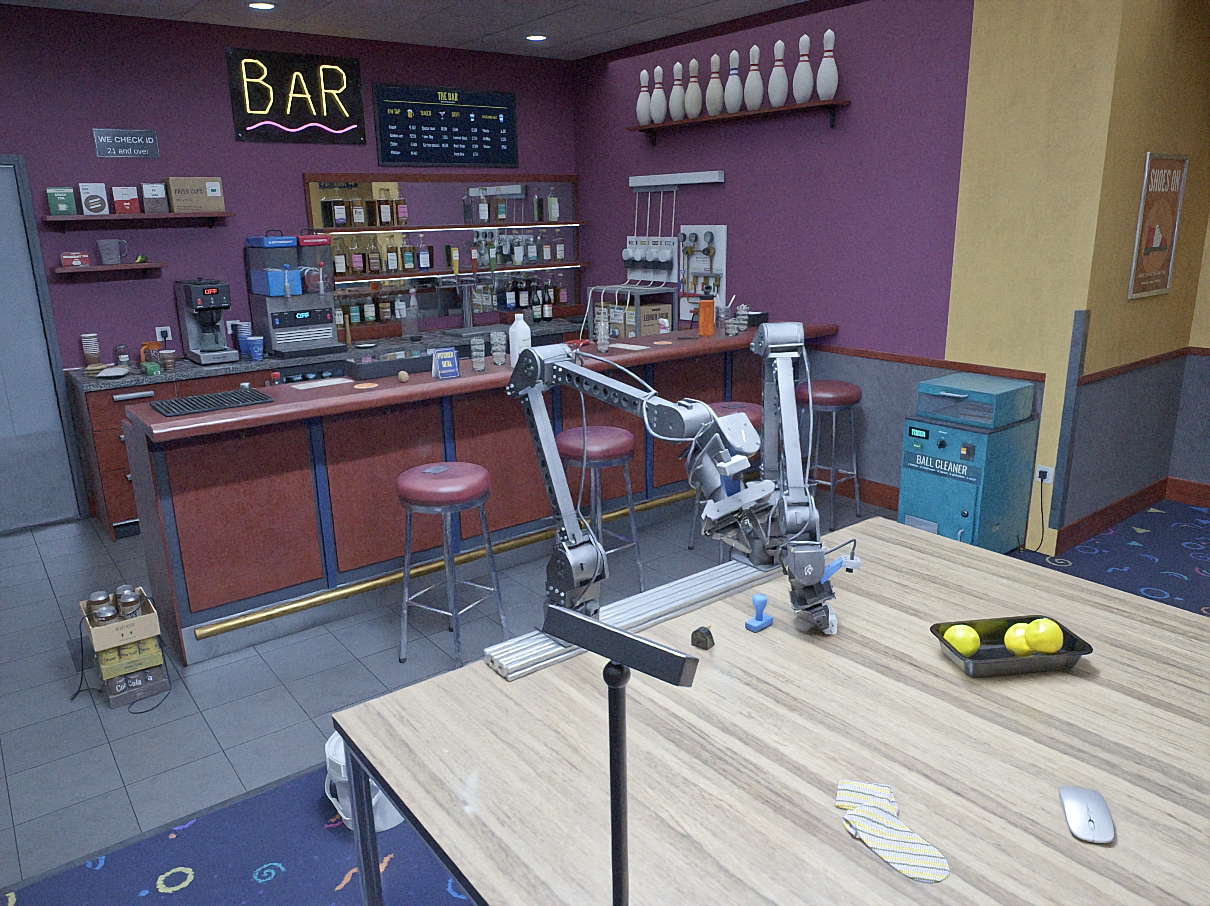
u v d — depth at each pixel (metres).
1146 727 1.426
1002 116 4.173
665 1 4.890
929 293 4.654
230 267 5.479
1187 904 1.063
